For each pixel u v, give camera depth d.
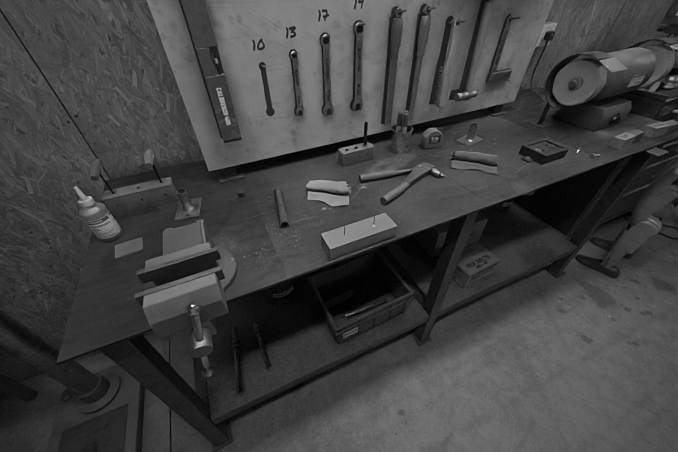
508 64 1.139
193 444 1.137
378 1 0.807
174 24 0.659
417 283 1.381
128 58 0.815
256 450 1.116
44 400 1.272
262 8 0.708
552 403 1.213
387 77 0.955
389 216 0.789
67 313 1.215
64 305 1.188
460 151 0.984
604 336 1.423
